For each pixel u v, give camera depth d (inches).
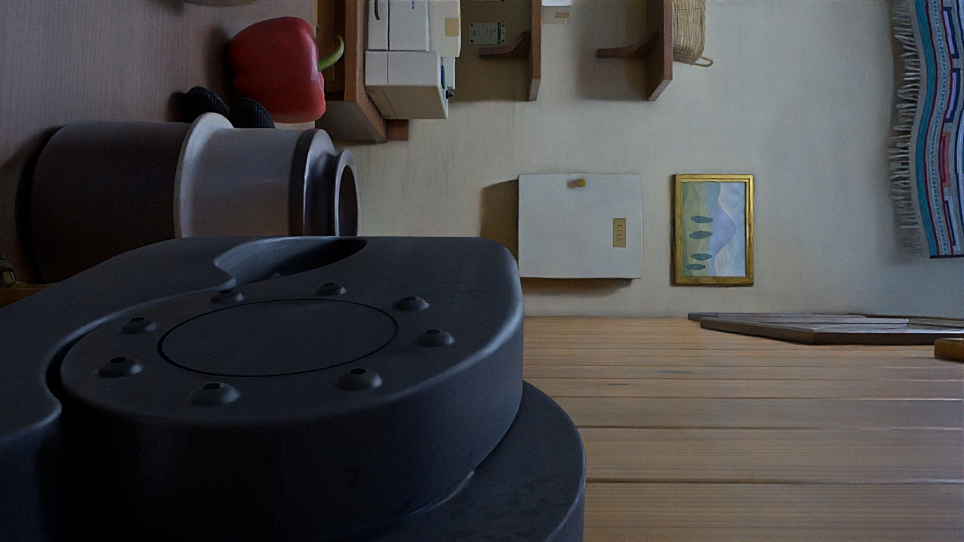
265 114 19.39
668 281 95.25
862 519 8.93
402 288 3.83
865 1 95.65
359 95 76.01
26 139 13.04
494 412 3.15
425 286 3.87
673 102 95.69
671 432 14.62
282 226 13.04
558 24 96.06
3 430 2.30
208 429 2.37
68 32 14.30
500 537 2.65
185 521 2.47
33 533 2.38
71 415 2.66
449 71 91.75
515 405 3.48
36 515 2.38
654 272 95.29
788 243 95.16
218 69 22.16
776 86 95.57
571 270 91.61
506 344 3.22
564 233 91.70
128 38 16.67
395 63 77.97
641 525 8.68
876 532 8.43
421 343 3.04
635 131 95.67
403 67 77.95
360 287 3.85
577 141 95.73
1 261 11.39
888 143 95.26
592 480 10.93
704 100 95.64
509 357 3.28
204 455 2.40
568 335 49.67
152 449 2.43
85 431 2.58
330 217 13.35
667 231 95.37
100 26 15.47
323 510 2.52
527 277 91.70
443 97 84.03
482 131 95.90
